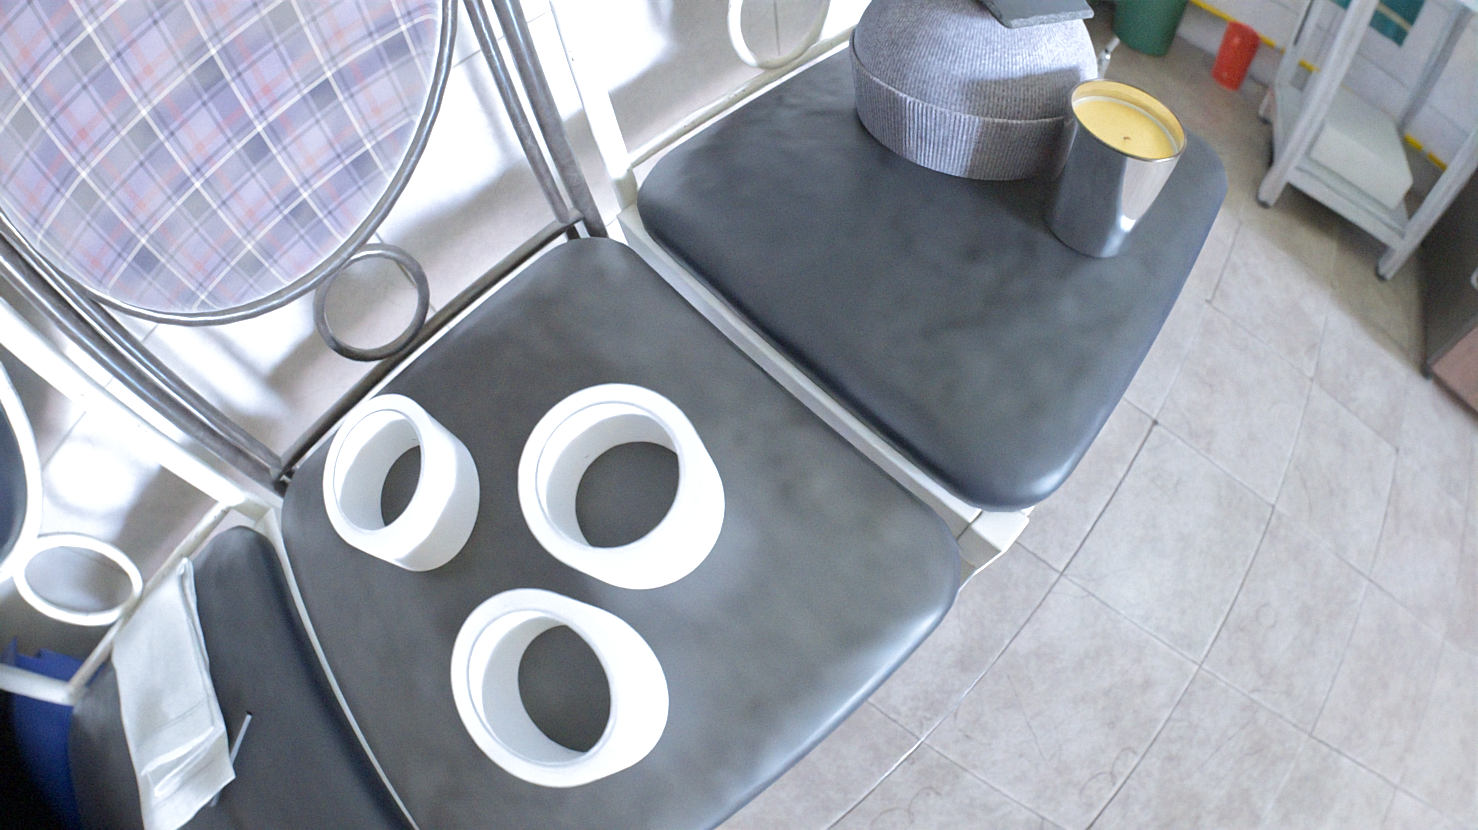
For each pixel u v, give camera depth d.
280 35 0.183
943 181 0.435
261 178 0.211
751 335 0.410
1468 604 0.474
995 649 0.628
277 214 0.230
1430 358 0.745
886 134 0.448
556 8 0.347
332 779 0.154
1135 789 0.466
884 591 0.270
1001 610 0.662
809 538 0.289
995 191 0.429
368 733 0.187
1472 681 0.378
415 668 0.220
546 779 0.162
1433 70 0.831
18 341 0.091
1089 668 0.595
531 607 0.216
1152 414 0.825
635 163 0.479
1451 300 0.735
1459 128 0.933
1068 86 0.379
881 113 0.435
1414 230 0.829
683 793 0.198
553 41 0.500
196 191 0.175
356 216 0.287
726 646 0.251
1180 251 0.397
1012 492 0.305
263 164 0.209
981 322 0.359
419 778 0.175
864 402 0.344
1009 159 0.416
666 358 0.358
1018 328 0.356
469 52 0.434
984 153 0.412
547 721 0.214
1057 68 0.371
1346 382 0.818
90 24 0.085
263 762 0.140
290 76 0.200
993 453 0.310
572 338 0.366
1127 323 0.357
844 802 0.502
